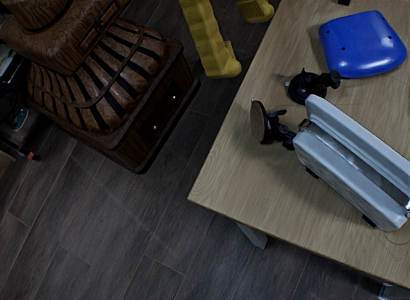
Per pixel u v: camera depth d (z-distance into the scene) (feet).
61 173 5.242
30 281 4.685
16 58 4.465
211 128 4.856
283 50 2.161
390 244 1.585
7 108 5.420
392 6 2.082
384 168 1.338
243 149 1.979
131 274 4.359
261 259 4.027
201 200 1.929
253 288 3.924
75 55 3.368
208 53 1.311
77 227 4.816
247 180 1.904
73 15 3.240
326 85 1.842
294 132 1.866
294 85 2.006
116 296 4.295
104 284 4.397
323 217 1.724
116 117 3.933
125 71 3.923
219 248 4.205
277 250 4.018
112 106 3.934
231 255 4.135
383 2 2.111
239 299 3.916
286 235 1.740
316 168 1.638
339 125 1.375
